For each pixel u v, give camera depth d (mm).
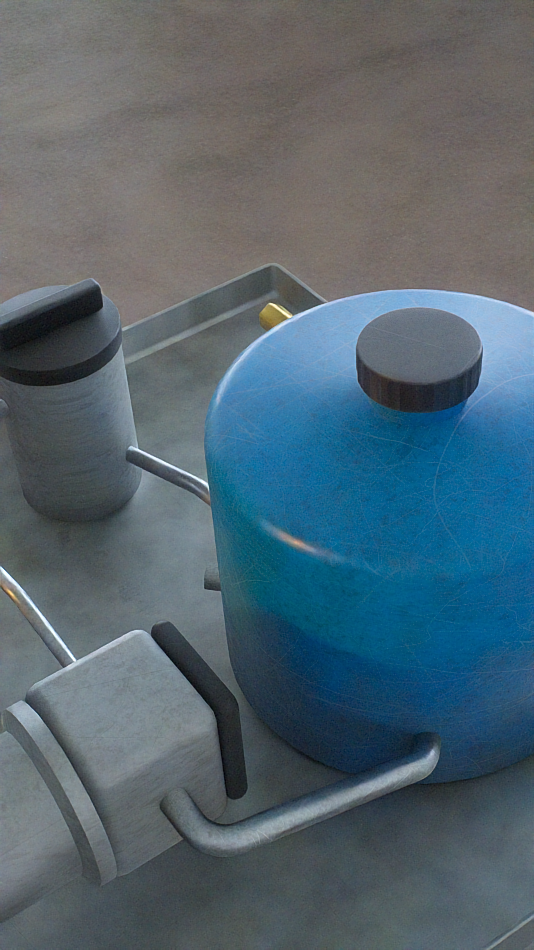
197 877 667
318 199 2217
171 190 2265
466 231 2124
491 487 609
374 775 633
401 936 638
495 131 2340
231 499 627
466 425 634
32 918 656
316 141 2352
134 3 2801
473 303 712
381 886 657
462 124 2364
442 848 670
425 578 586
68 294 782
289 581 619
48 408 783
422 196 2205
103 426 806
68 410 786
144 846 611
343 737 680
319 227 2157
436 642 614
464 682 636
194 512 852
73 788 568
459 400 622
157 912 654
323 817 613
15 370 765
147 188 2274
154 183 2284
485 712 656
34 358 769
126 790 578
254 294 1005
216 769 611
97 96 2519
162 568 819
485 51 2555
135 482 859
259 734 726
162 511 854
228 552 661
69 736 583
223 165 2313
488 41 2584
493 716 660
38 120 2466
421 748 654
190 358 965
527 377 662
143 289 2063
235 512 626
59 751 573
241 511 621
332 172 2275
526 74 2480
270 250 2119
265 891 659
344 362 678
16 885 568
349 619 614
